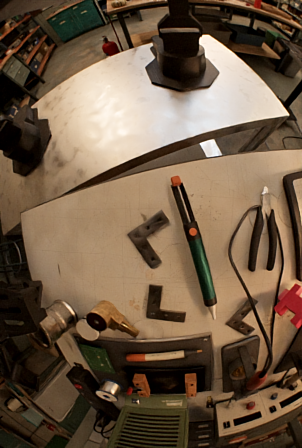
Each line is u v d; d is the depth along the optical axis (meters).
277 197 0.190
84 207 0.237
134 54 0.338
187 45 0.212
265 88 0.271
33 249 0.256
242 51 0.759
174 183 0.196
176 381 0.188
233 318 0.192
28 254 0.259
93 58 1.248
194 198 0.211
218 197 0.205
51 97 0.385
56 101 0.378
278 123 0.312
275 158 0.190
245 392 0.111
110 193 0.230
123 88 0.337
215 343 0.198
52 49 1.364
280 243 0.184
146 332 0.217
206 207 0.208
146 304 0.218
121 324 0.203
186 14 0.118
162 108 0.318
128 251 0.224
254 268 0.184
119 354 0.216
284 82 0.871
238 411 0.121
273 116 0.271
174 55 0.233
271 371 0.168
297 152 0.181
